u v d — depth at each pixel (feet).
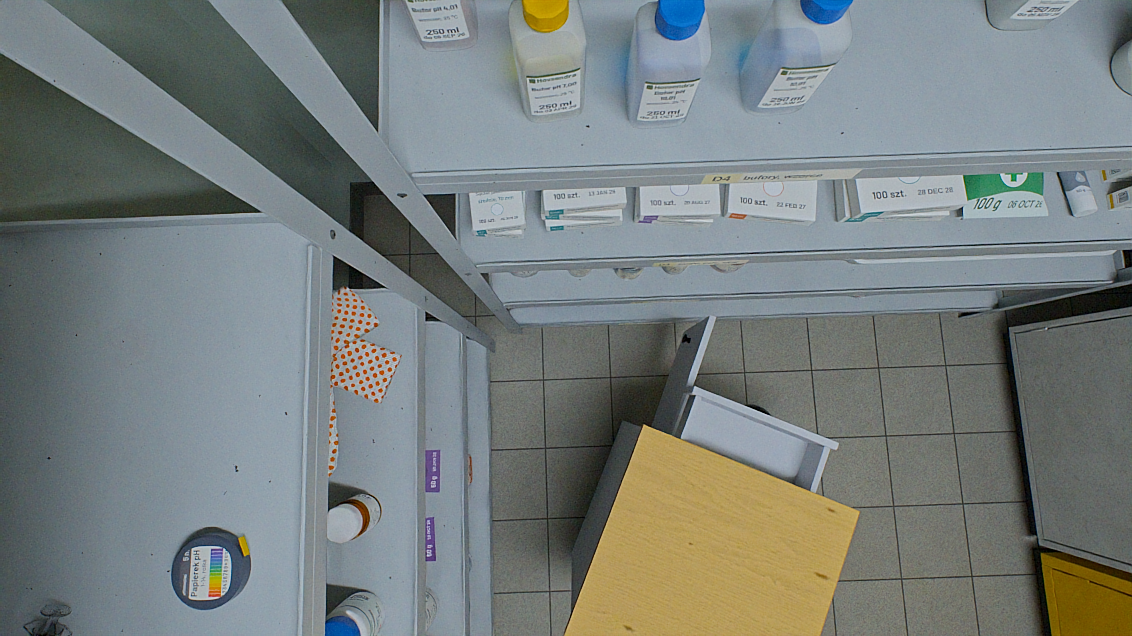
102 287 1.785
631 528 3.680
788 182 2.938
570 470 5.571
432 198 5.952
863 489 5.531
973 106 1.849
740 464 3.731
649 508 3.696
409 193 1.861
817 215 3.023
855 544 5.463
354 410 2.899
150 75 2.958
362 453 2.870
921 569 5.429
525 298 4.171
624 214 3.030
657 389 5.672
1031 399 5.226
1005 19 1.835
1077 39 1.879
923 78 1.864
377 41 3.491
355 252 2.048
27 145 2.266
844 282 4.174
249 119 3.876
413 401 2.903
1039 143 1.831
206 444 1.718
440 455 4.023
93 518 1.691
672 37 1.446
